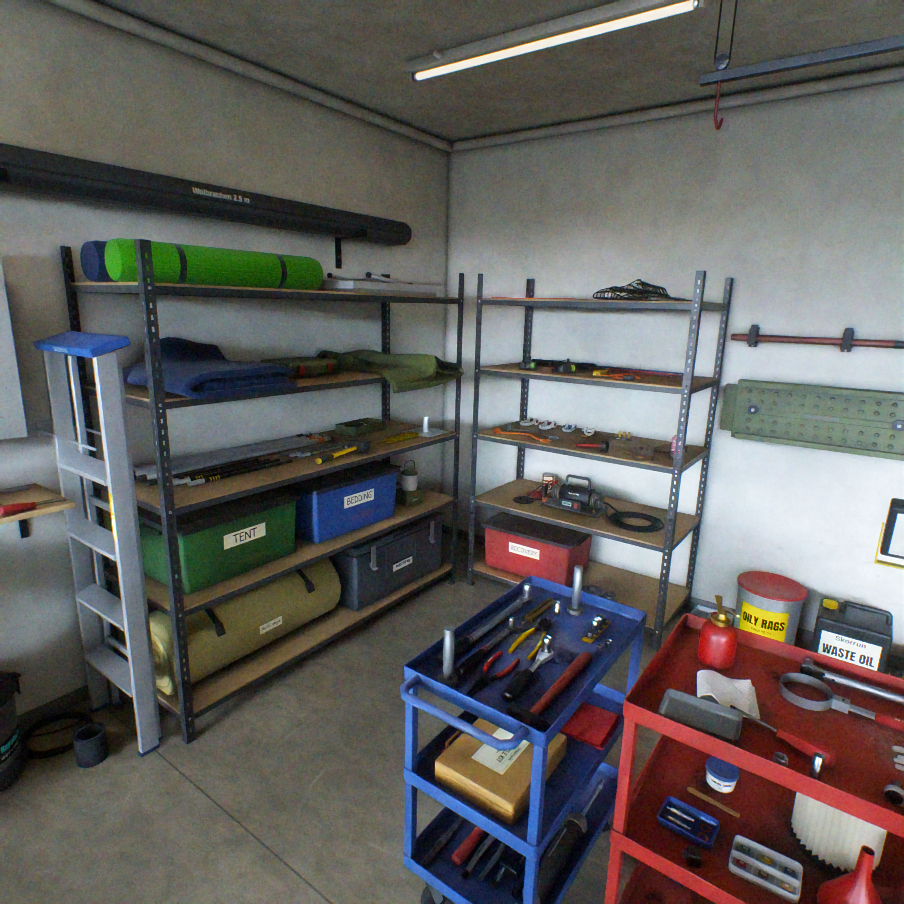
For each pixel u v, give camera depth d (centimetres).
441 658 151.8
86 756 213.5
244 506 245.1
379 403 369.4
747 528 317.4
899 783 102.4
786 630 287.8
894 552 152.7
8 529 217.8
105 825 191.3
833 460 288.3
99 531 218.1
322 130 302.0
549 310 363.1
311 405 325.2
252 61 260.2
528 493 360.8
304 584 279.2
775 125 278.3
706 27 218.4
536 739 125.9
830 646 271.5
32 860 178.8
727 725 118.4
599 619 170.0
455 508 352.5
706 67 253.8
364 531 295.7
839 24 213.5
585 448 310.8
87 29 212.8
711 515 327.3
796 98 271.7
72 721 237.8
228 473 242.8
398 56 250.9
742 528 318.9
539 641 163.1
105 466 205.5
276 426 308.4
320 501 274.0
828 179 270.0
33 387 217.0
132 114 229.2
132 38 225.0
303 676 270.3
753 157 285.8
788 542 306.7
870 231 264.4
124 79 225.0
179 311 256.8
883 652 259.5
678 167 306.1
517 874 156.3
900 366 266.5
